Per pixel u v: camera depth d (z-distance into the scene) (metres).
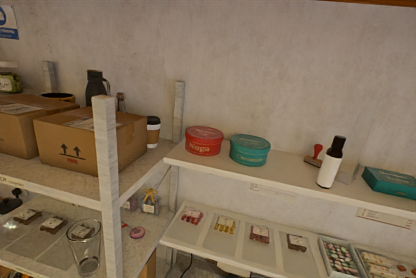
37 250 0.724
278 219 0.912
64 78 0.926
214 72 0.770
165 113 0.870
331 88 0.700
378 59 0.645
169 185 0.987
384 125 0.700
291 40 0.682
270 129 0.792
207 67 0.770
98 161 0.448
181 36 0.756
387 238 0.827
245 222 0.900
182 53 0.774
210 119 0.833
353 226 0.843
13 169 0.563
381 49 0.636
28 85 0.984
